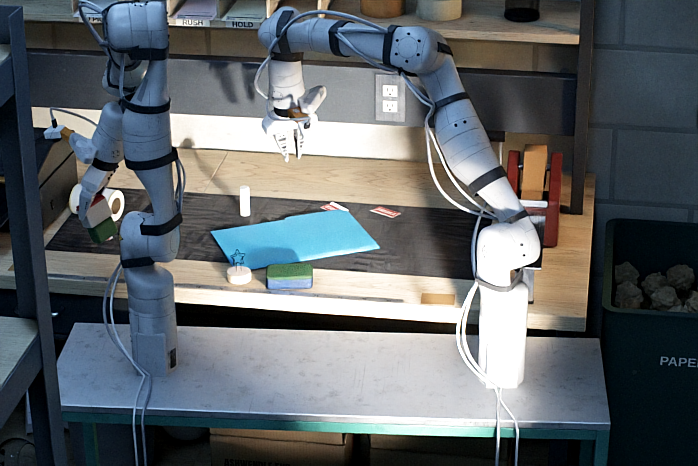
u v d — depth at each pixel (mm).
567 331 3288
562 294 3325
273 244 3540
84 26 3990
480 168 2991
